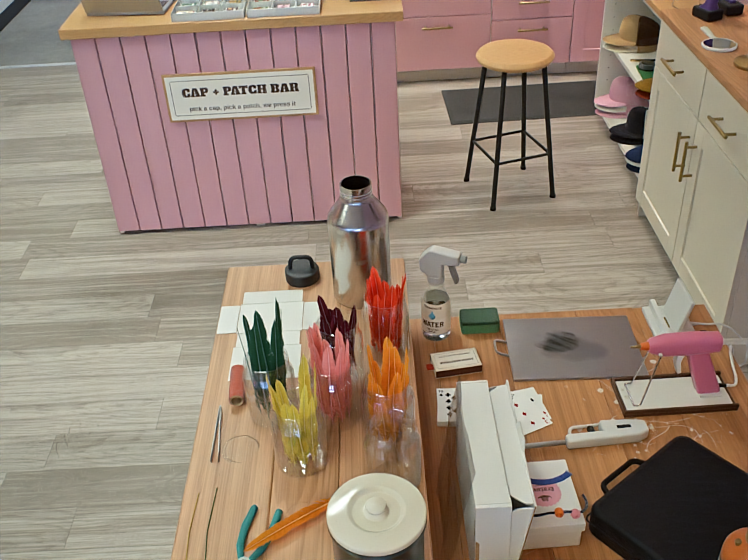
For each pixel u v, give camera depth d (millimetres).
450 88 4918
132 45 3290
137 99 3416
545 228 3652
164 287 3434
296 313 1620
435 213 3797
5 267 3611
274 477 1292
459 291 3313
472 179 4032
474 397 1361
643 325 1795
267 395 1353
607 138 4308
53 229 3847
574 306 3201
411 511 1070
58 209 3994
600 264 3414
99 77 3360
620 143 4034
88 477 2625
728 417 1567
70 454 2708
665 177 3295
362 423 1376
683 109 3046
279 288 1691
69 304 3371
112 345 3147
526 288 3308
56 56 5673
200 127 3491
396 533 1044
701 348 1531
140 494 2560
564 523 1324
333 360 1361
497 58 3520
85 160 4396
